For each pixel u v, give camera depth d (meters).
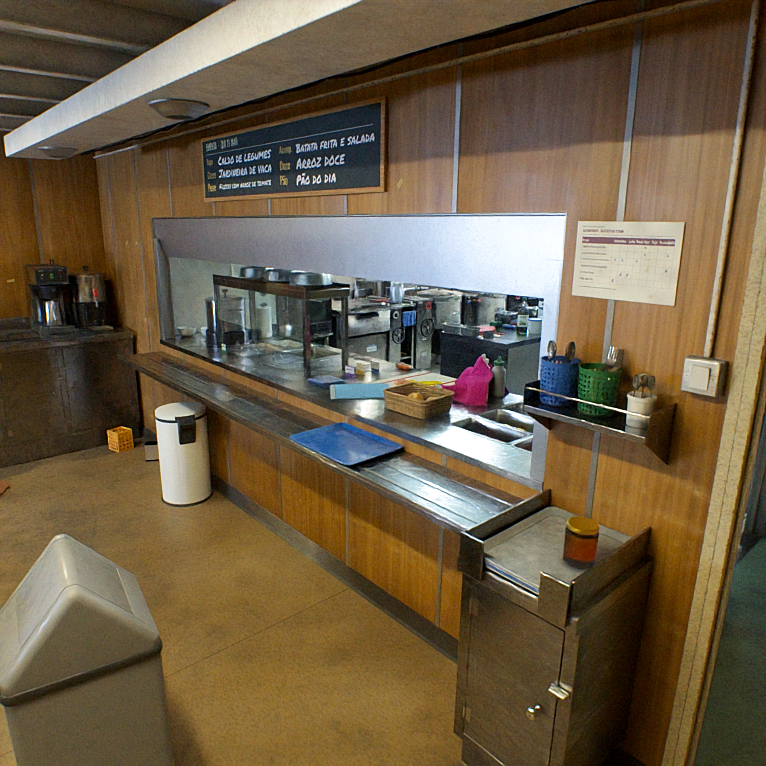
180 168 3.539
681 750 1.681
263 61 1.444
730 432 1.452
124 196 4.320
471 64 1.855
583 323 1.713
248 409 2.918
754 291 1.362
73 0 1.900
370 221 2.358
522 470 2.006
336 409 2.705
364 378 3.201
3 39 2.275
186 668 2.312
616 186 1.572
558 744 1.532
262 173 2.832
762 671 2.311
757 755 1.931
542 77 1.680
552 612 1.424
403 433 2.381
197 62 1.527
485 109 1.844
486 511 1.896
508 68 1.758
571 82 1.617
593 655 1.510
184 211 3.591
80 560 1.573
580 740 1.575
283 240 2.851
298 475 3.074
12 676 1.356
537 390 1.691
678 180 1.452
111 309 4.967
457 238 2.037
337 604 2.726
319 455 2.310
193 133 3.341
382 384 3.046
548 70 1.663
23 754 1.404
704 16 1.345
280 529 3.320
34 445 4.302
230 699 2.162
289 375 3.247
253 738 1.996
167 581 2.882
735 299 1.399
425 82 2.008
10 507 3.603
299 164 2.596
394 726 2.054
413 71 2.012
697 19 1.357
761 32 1.267
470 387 2.773
